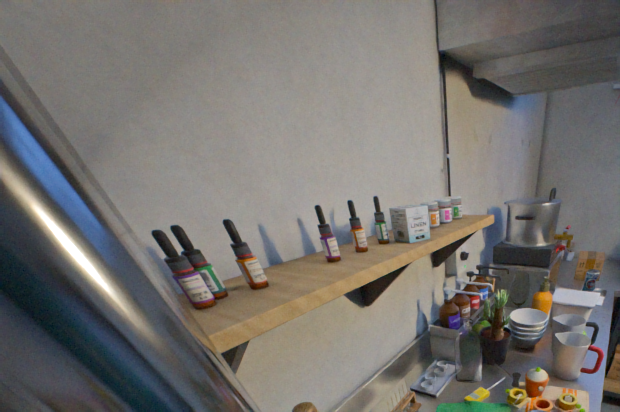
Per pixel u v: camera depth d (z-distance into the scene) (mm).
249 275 386
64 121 290
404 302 904
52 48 274
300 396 638
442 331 973
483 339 956
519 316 1108
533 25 649
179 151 369
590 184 1816
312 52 479
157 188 360
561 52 762
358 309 730
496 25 674
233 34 386
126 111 323
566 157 1786
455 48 734
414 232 600
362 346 780
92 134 306
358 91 573
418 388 929
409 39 654
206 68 371
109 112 313
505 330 1012
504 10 654
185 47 350
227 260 447
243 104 415
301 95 481
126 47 312
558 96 1639
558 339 885
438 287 1076
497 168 1281
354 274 441
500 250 1288
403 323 929
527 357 1055
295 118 482
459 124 923
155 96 339
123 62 312
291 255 537
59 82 282
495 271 1338
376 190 682
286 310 356
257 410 57
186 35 348
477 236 1277
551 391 891
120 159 328
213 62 376
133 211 347
